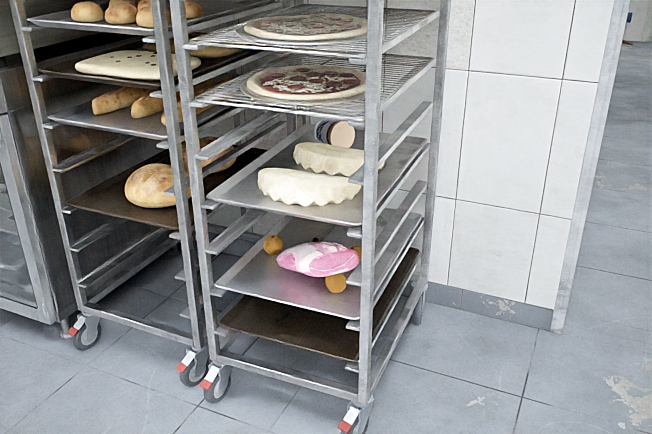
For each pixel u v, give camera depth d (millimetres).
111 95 1714
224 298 2211
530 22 1663
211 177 1939
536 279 1966
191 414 1709
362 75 1483
